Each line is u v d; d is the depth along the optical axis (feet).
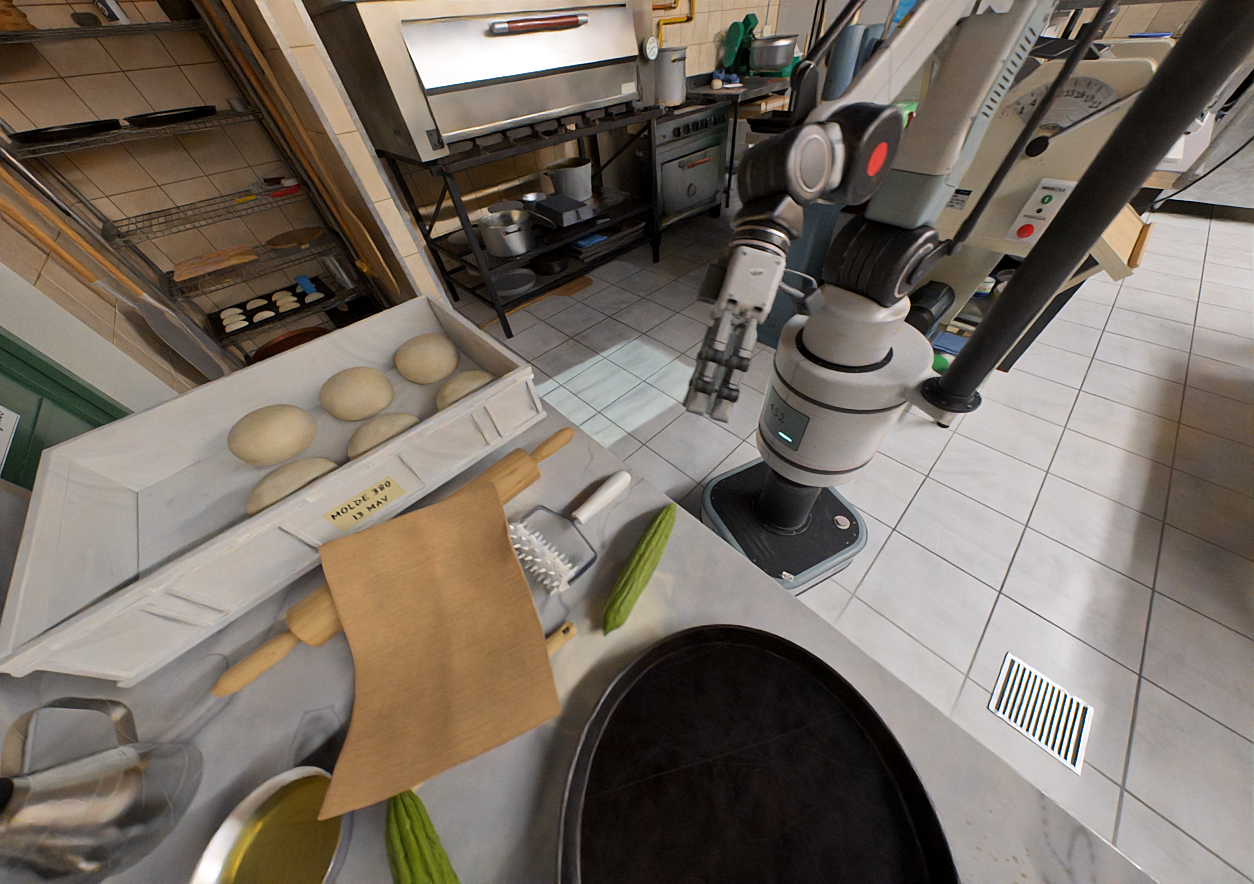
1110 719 3.354
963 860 1.004
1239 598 3.916
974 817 1.055
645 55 7.115
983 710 3.460
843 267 2.059
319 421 2.344
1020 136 1.680
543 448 1.929
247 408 2.219
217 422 2.156
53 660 1.230
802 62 1.329
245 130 6.445
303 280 7.286
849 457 2.753
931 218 1.872
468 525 1.627
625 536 1.710
